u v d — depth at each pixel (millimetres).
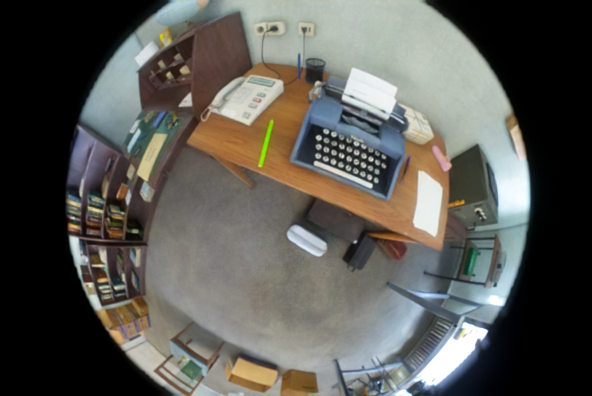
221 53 338
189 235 1052
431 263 977
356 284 978
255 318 911
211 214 1093
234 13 183
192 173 1171
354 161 348
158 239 1029
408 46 187
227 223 1080
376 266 1005
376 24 170
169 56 282
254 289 973
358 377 638
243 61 481
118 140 485
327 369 735
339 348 822
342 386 363
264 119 432
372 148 340
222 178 1157
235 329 871
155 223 1063
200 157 1205
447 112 314
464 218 423
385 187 365
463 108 221
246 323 895
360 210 372
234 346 812
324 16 213
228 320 892
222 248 1038
